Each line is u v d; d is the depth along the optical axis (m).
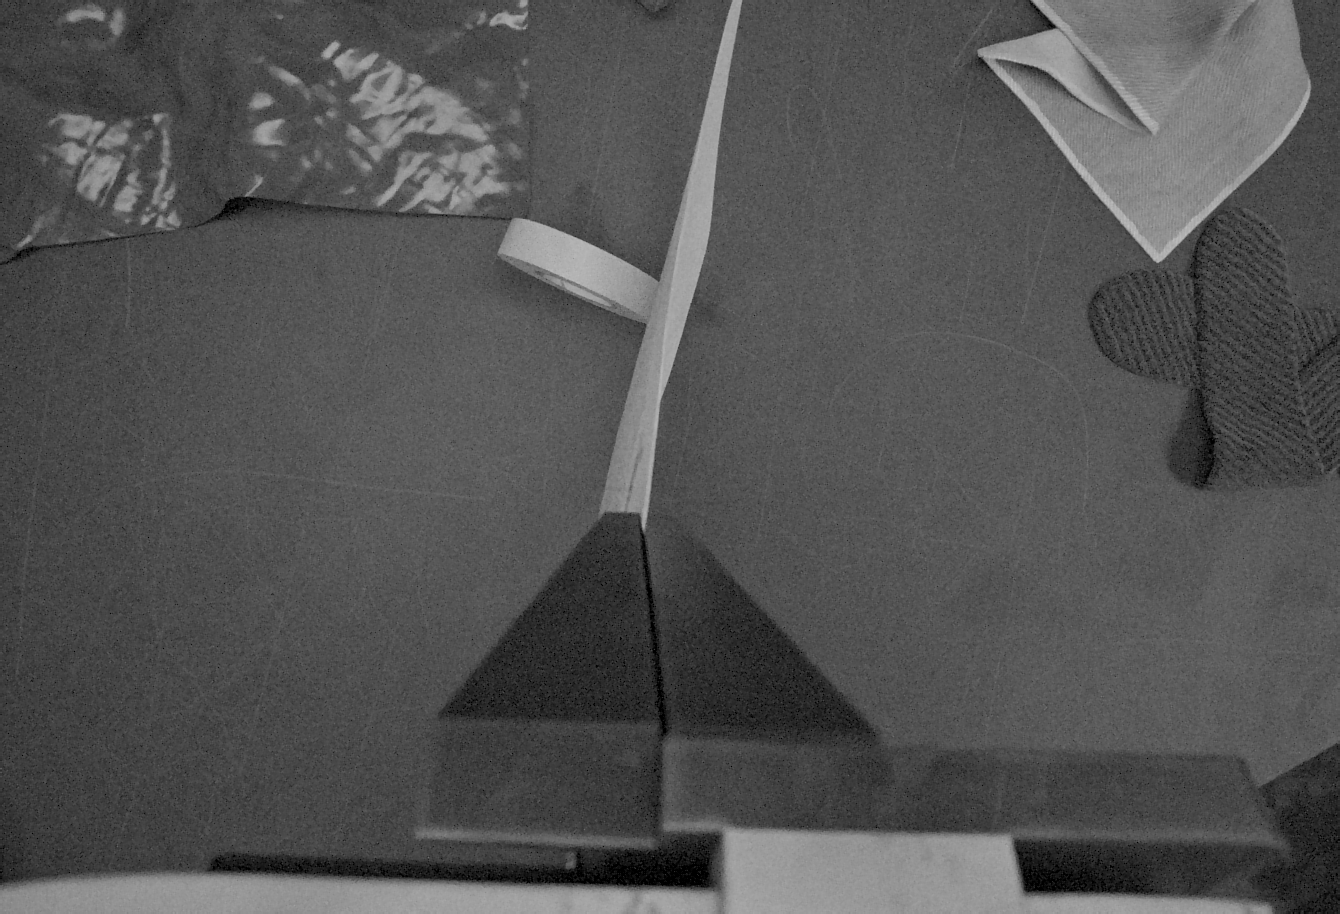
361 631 0.494
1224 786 0.073
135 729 0.484
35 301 0.466
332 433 0.486
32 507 0.472
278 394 0.482
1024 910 0.065
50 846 0.484
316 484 0.487
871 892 0.065
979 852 0.068
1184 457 0.538
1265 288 0.529
